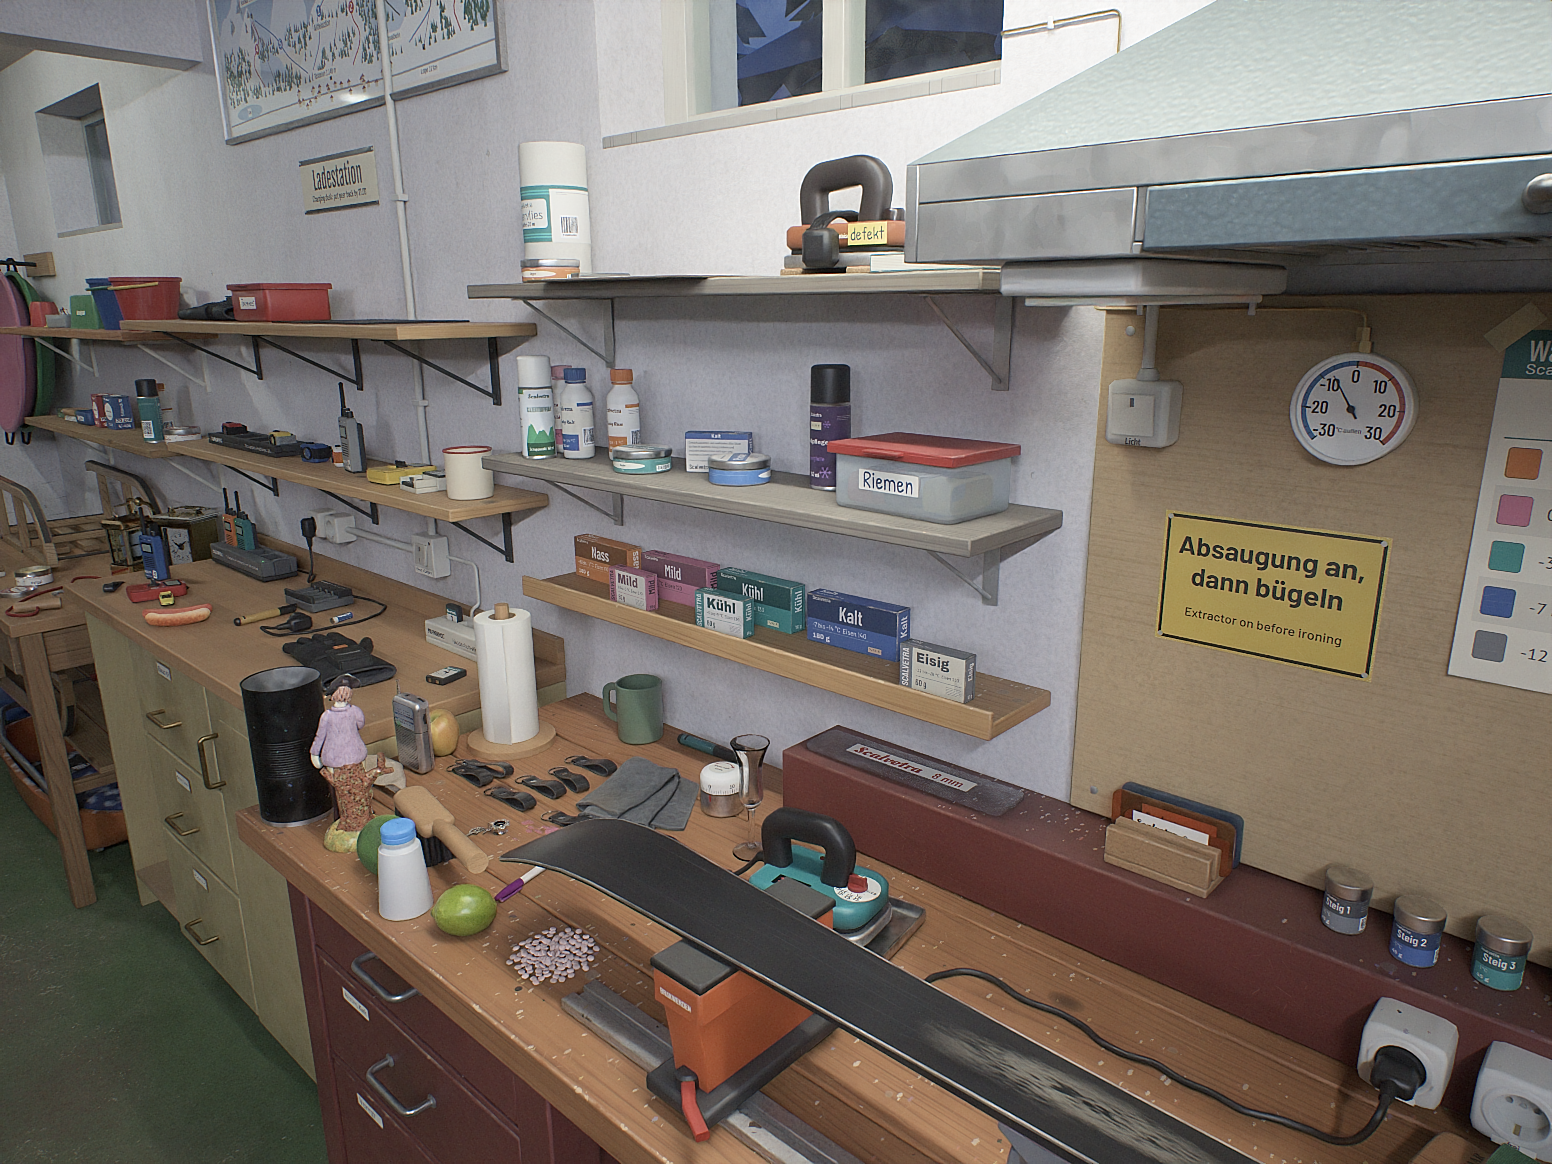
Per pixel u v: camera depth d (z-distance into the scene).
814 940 0.894
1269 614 1.027
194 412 2.999
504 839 1.383
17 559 3.194
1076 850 1.140
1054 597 1.212
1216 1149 0.675
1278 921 1.007
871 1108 0.918
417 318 2.056
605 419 1.715
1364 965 0.940
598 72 1.561
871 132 1.255
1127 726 1.158
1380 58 0.584
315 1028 1.569
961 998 1.061
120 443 2.848
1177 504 1.069
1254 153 0.611
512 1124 1.173
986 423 1.227
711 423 1.546
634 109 1.621
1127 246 0.673
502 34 1.685
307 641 1.979
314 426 2.474
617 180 1.579
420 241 1.991
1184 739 1.116
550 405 1.584
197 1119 2.043
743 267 1.440
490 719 1.637
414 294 2.045
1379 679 0.972
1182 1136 0.685
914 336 1.271
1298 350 0.963
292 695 1.381
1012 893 1.184
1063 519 1.184
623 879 0.986
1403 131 0.560
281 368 2.535
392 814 1.454
